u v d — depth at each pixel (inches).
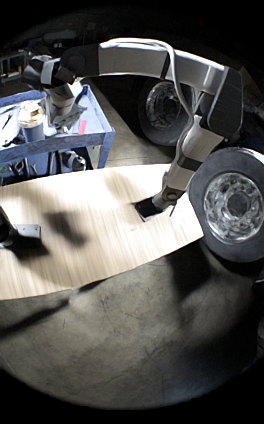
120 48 4.54
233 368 30.38
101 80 100.92
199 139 9.28
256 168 27.62
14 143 15.06
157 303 42.74
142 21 180.05
